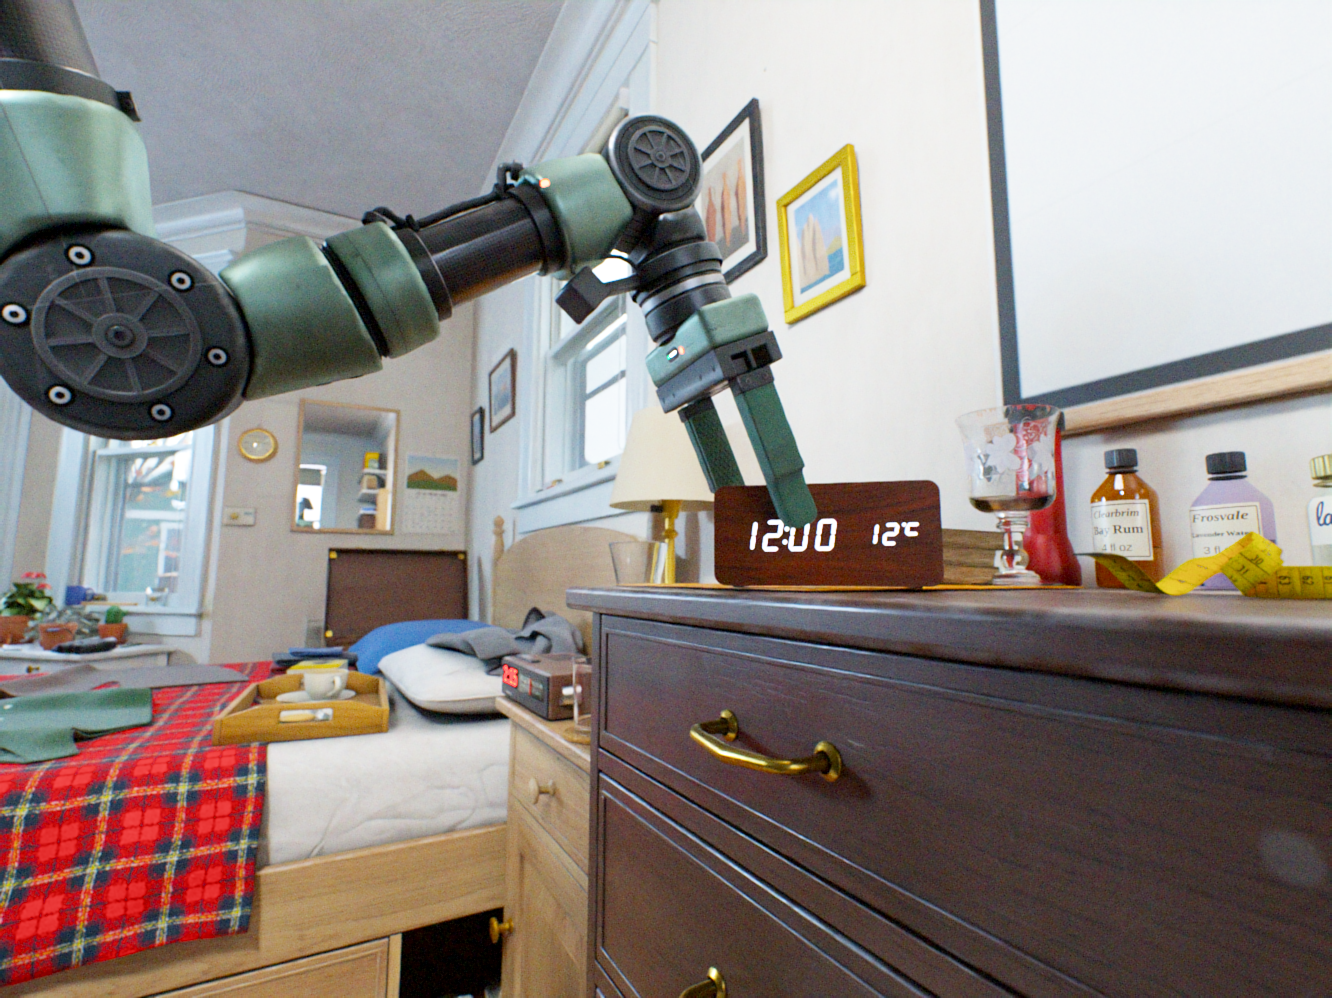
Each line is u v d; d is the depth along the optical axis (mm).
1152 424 632
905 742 287
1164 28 630
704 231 433
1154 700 204
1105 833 214
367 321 352
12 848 863
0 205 269
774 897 358
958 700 263
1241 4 577
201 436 3022
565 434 2492
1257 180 559
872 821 301
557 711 922
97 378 291
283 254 329
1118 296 652
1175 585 330
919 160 906
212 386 313
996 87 788
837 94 1065
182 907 920
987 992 246
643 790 500
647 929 481
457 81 2348
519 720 988
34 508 3234
